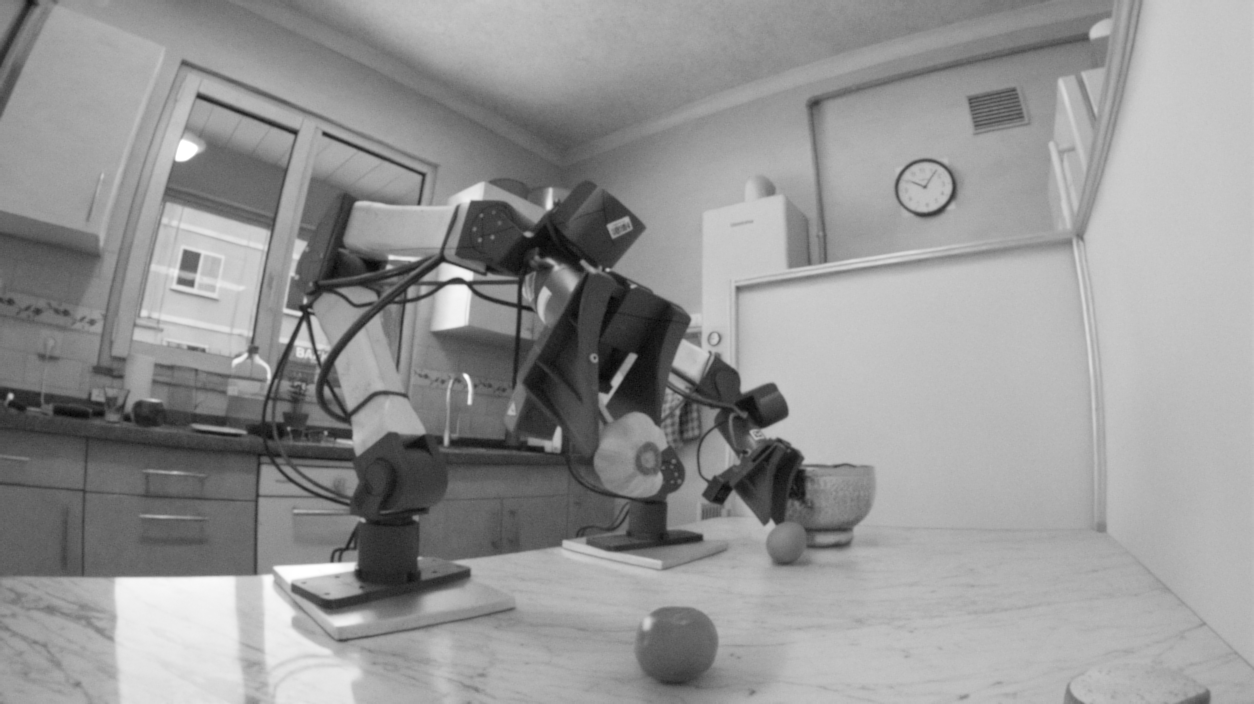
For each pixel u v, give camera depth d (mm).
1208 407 325
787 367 1238
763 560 760
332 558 574
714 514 2196
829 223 2272
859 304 1152
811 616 490
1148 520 489
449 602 460
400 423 506
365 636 374
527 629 444
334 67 2207
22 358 1169
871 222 2150
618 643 423
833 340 1178
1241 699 182
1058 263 884
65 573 897
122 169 1347
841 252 2217
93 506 990
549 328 374
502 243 465
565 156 3409
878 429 1077
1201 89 263
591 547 779
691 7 2078
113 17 1377
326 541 1526
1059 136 1130
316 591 402
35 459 885
